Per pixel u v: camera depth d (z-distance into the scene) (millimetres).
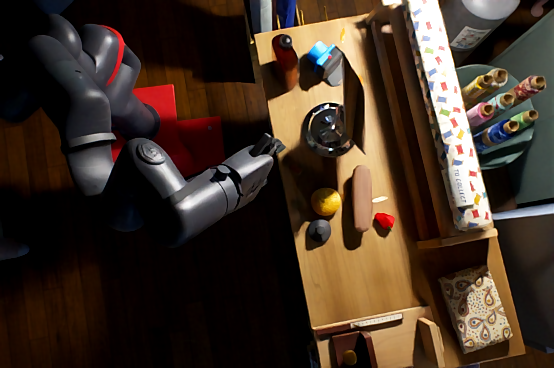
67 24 805
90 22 2131
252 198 814
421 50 1100
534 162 1837
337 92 1264
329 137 1224
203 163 2035
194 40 2122
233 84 2096
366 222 1177
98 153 712
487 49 2122
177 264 1990
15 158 2047
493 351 1177
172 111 1396
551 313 1123
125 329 1954
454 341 1180
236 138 2063
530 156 1856
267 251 1999
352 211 1185
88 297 1970
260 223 2014
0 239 1764
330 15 2141
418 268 1203
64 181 2035
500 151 1855
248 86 2095
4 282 1977
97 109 686
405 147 1214
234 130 2068
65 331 1952
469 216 1040
